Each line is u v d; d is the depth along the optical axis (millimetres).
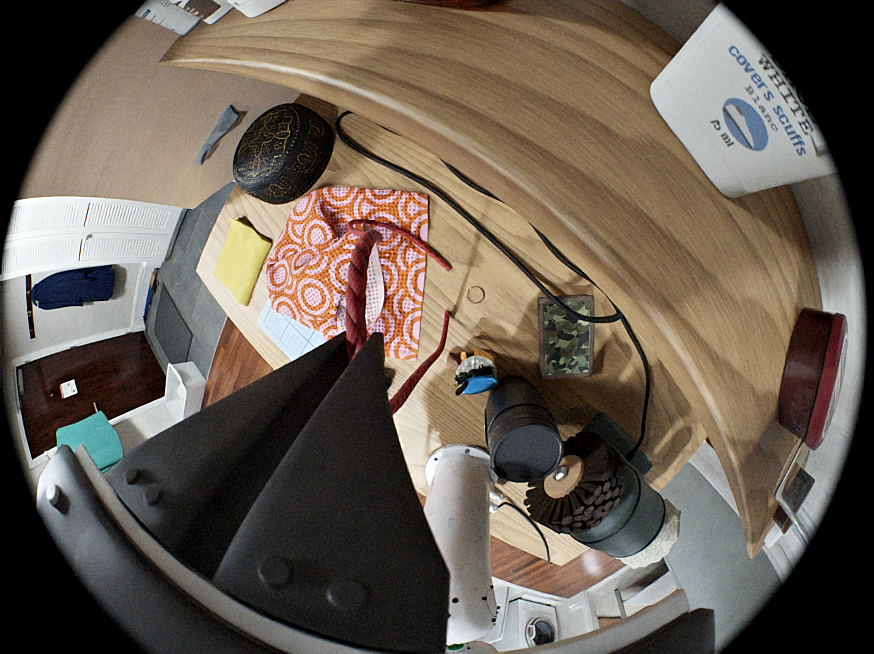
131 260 1130
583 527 222
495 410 303
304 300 387
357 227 351
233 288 451
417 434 437
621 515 218
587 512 212
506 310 386
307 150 333
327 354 80
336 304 380
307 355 78
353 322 91
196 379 1566
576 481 249
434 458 434
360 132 376
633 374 366
